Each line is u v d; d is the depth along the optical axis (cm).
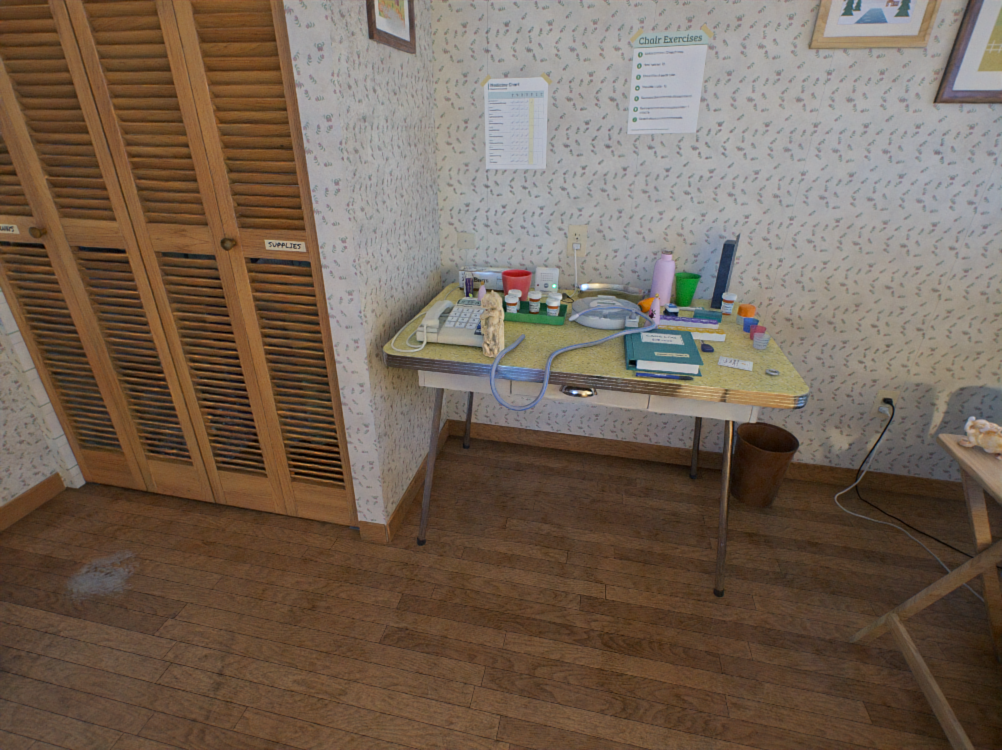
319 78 113.6
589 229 182.9
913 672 123.5
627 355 129.4
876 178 158.3
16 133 139.1
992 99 143.0
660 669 134.3
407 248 164.9
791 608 151.8
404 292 166.2
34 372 178.3
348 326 140.1
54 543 172.1
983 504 118.6
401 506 181.0
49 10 123.5
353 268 132.2
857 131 154.1
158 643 139.5
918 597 131.5
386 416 161.8
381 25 130.4
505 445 227.5
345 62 116.6
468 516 186.0
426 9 160.3
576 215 181.8
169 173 135.3
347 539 175.1
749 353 139.2
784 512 189.7
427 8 161.0
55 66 129.6
